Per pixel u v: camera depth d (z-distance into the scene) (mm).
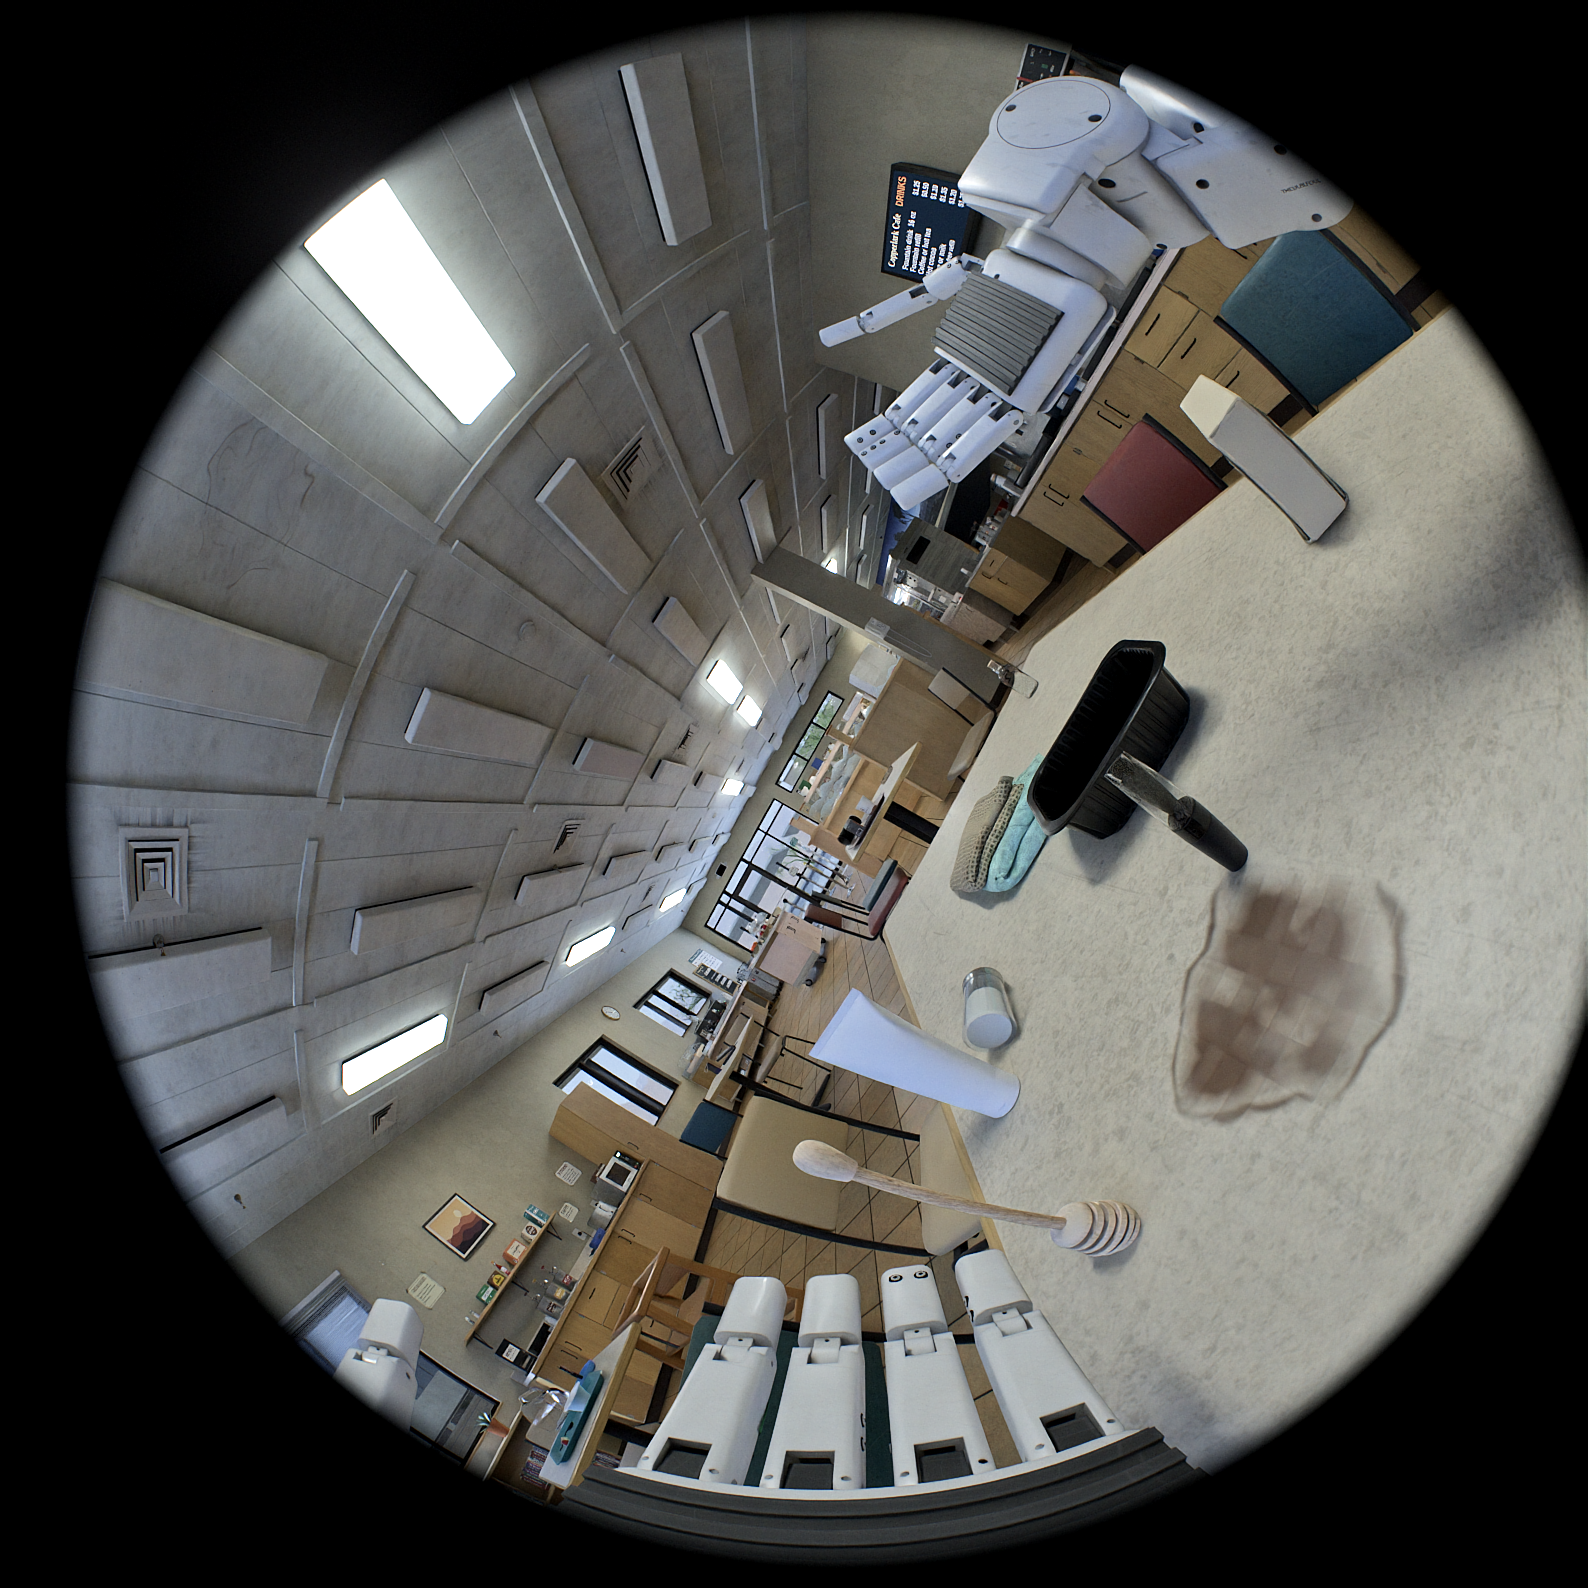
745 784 11442
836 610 5143
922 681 5395
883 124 772
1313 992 137
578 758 3719
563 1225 2867
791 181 1273
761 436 3437
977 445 212
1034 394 182
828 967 6587
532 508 1903
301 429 506
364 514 1011
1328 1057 110
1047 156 59
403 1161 2230
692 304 1742
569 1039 5815
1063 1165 222
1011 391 182
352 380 577
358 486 898
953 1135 354
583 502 2119
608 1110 4338
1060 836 507
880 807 2868
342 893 1638
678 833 8129
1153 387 1536
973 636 7801
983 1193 265
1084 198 74
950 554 6191
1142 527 932
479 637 2066
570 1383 1022
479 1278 1692
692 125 521
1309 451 234
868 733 5362
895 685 5388
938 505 8522
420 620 1606
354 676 1347
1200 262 712
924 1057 311
